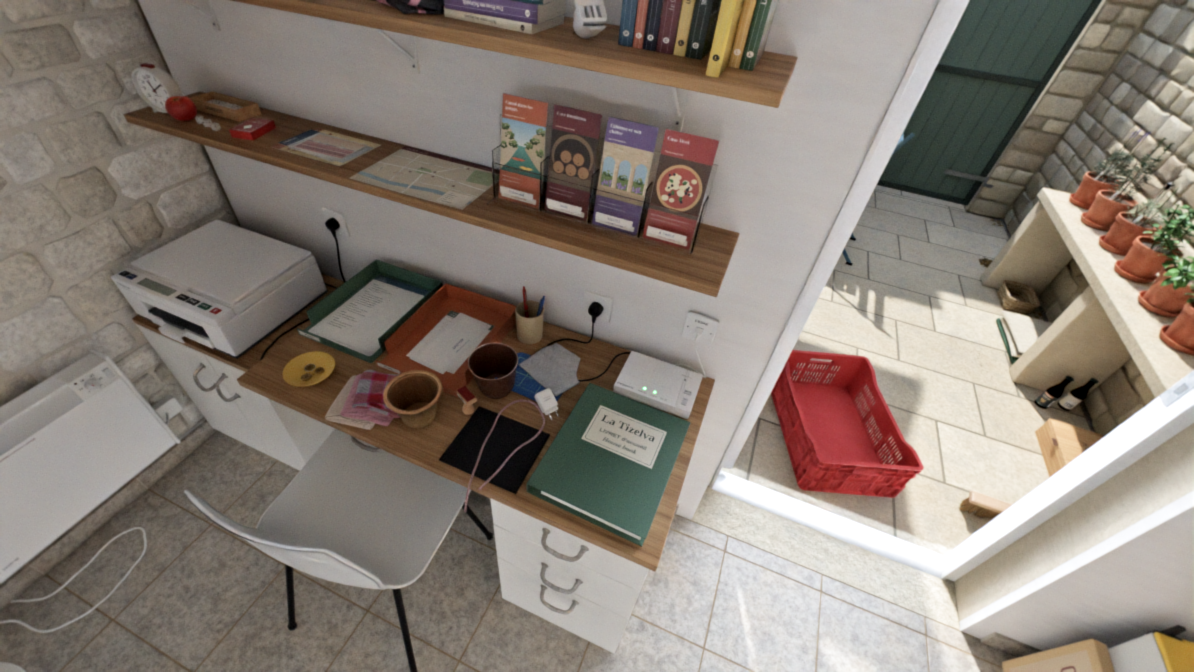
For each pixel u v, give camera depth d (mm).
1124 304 1972
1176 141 2379
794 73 847
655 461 1092
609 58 739
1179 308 1902
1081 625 1390
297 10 895
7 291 1270
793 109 881
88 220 1390
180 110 1248
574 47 770
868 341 2653
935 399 2376
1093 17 2983
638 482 1051
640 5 755
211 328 1374
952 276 3178
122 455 1574
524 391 1256
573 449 1100
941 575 1746
